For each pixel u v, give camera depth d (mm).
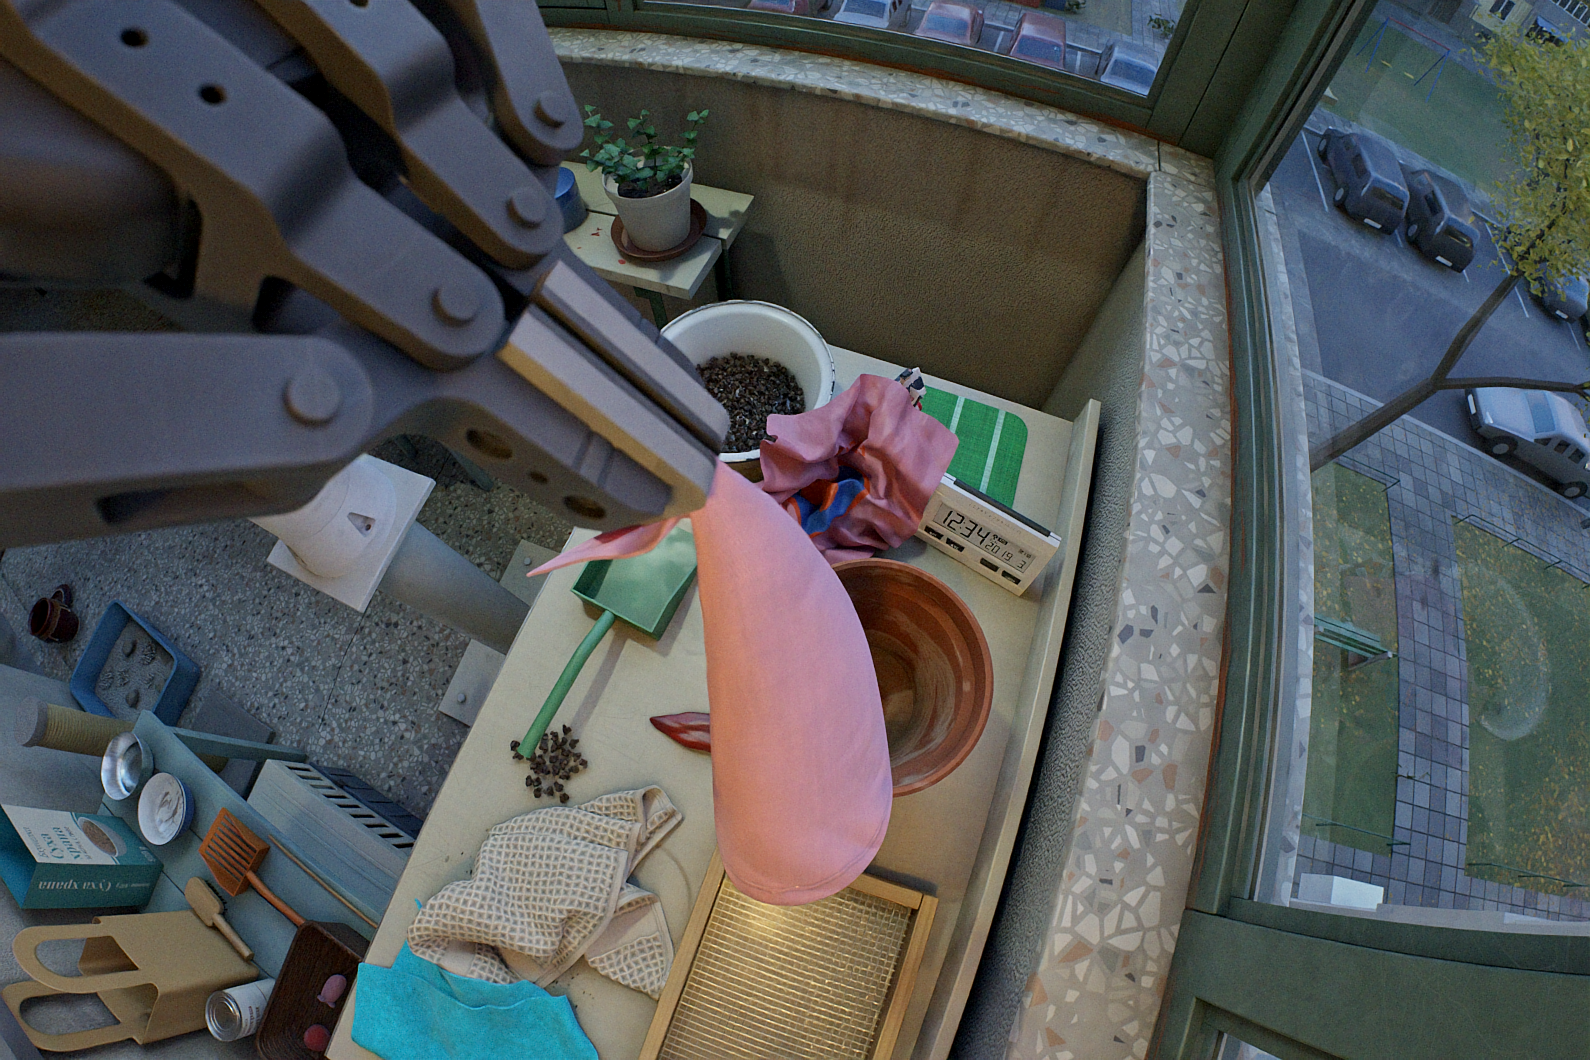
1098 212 684
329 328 53
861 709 162
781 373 691
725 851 179
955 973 405
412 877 468
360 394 50
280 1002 619
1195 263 516
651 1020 423
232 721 1241
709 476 89
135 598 1404
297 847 775
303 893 734
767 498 110
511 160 68
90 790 897
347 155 59
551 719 495
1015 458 649
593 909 428
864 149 738
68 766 904
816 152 768
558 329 71
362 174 62
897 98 634
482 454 75
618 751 523
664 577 593
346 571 624
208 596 1412
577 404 74
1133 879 299
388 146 57
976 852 481
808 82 651
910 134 696
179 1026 521
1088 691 451
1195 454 422
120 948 560
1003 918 431
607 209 848
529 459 74
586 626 574
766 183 844
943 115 626
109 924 530
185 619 1380
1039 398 1018
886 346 1059
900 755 467
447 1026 395
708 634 117
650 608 580
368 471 642
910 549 606
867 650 180
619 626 574
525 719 535
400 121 56
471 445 74
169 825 750
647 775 514
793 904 176
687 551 605
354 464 626
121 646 1301
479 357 66
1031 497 630
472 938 402
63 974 465
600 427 77
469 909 402
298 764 1065
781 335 663
